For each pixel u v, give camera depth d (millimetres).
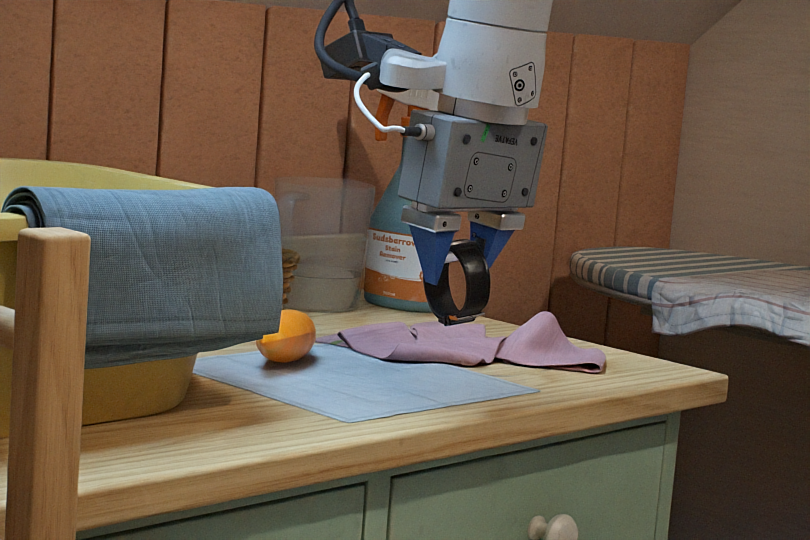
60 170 1255
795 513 2022
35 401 648
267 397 1152
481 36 1066
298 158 1624
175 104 1501
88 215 941
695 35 2074
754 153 2038
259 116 1585
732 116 2058
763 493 2054
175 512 991
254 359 1274
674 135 2099
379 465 1067
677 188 2122
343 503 1098
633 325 2100
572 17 1874
